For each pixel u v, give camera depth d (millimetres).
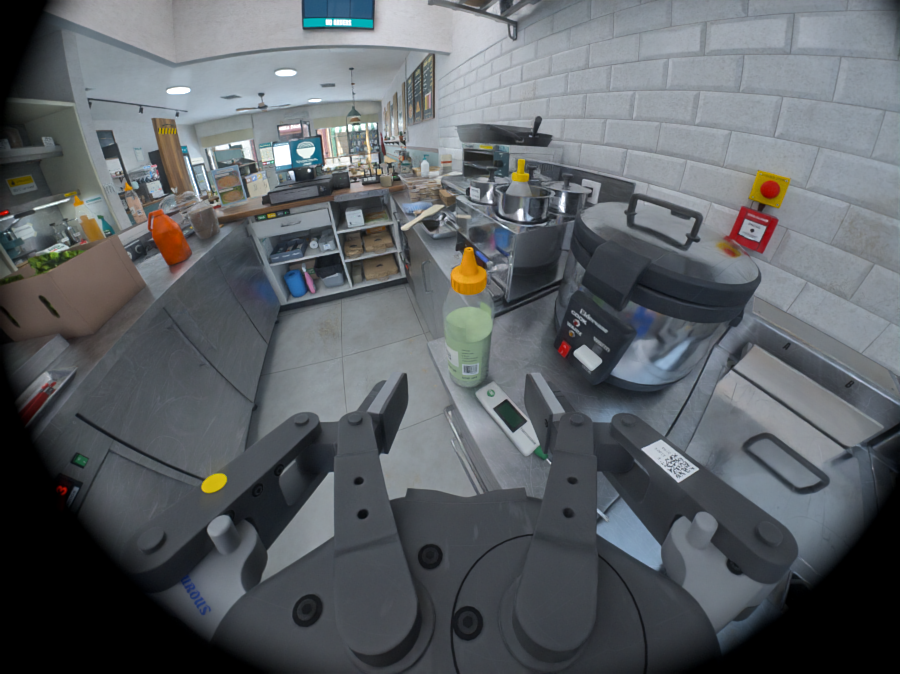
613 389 319
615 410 283
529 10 773
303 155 1309
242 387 695
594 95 672
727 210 400
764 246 304
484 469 410
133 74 858
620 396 304
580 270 341
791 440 133
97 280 236
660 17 384
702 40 327
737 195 370
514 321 492
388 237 1908
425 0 1233
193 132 3604
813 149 202
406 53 2625
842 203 169
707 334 210
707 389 274
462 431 531
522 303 558
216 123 3917
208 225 821
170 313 438
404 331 1497
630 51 503
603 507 160
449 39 1466
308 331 1381
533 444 238
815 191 215
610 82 605
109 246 291
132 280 365
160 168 2486
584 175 794
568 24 647
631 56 507
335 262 1868
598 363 269
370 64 2896
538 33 784
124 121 1587
